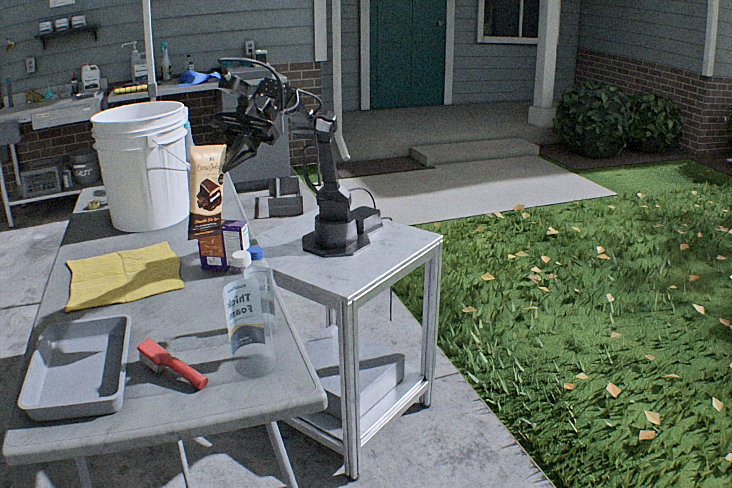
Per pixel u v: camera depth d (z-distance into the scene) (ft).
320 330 8.151
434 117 19.189
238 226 4.384
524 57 21.884
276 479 5.529
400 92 20.435
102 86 12.809
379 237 5.664
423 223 11.832
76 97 11.809
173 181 5.361
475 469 5.677
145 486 5.290
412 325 8.285
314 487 5.448
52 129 12.728
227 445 5.956
